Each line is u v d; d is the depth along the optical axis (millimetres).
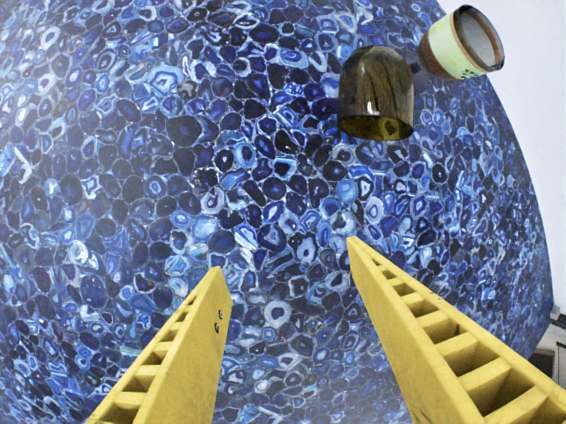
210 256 283
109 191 250
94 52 224
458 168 351
